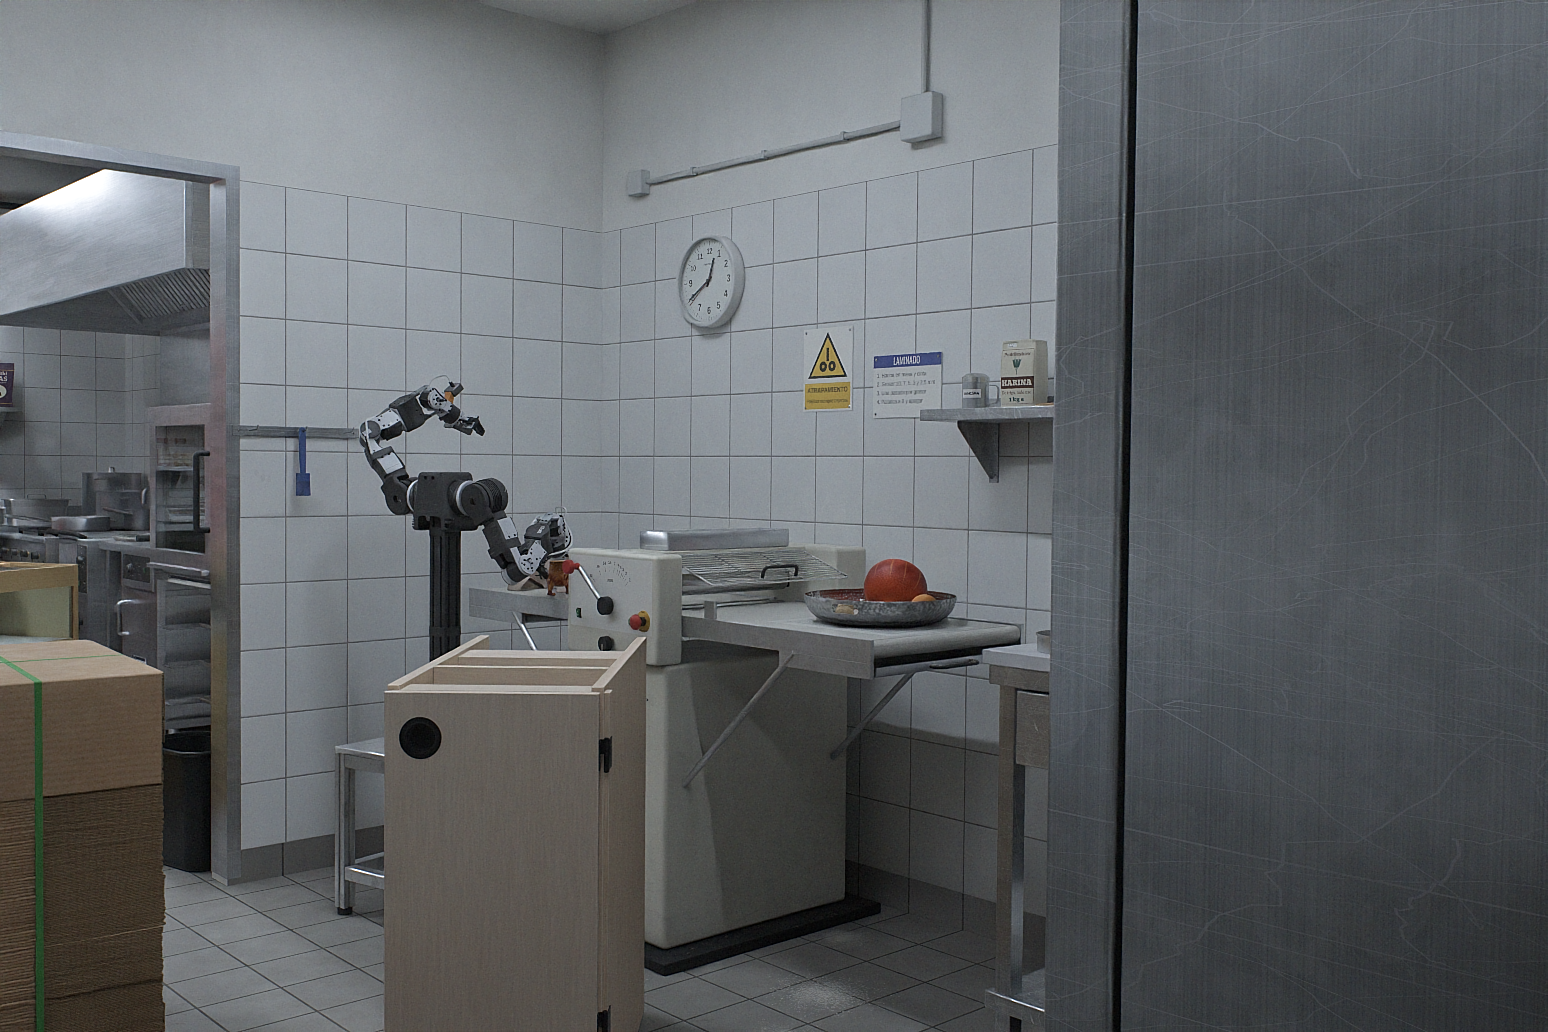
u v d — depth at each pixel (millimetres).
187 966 3586
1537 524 670
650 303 4922
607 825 2541
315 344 4409
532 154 4916
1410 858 716
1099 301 853
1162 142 814
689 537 3834
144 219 5704
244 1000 3362
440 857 2525
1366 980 733
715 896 3755
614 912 2727
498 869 2525
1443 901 704
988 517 3844
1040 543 3718
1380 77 721
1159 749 821
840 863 4069
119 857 2876
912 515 4045
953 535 3935
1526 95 671
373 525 4556
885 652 3206
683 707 3663
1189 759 807
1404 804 717
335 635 4480
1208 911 799
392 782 2522
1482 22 685
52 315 7950
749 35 4527
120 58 3999
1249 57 774
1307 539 753
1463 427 694
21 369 8426
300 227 4365
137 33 4028
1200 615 800
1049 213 3683
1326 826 748
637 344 4979
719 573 3977
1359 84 729
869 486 4167
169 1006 3321
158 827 2918
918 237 4015
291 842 4403
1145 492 825
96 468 8724
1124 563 850
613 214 5072
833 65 4253
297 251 4361
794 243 4387
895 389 4081
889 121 4090
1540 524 669
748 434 4556
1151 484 822
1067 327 870
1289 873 763
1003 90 3787
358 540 4523
